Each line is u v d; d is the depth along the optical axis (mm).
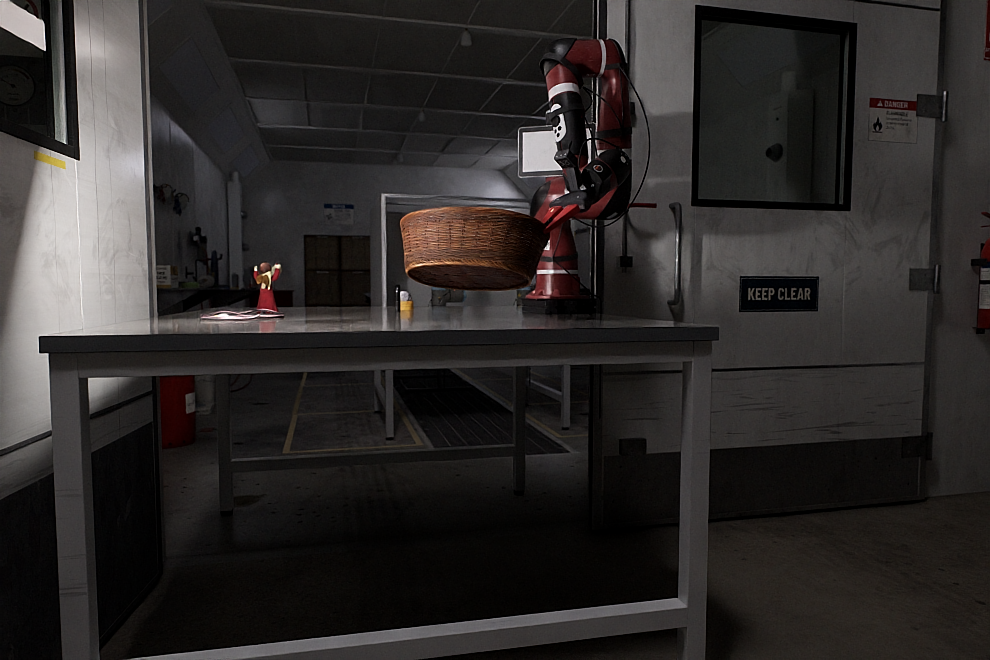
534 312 2185
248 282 7558
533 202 2112
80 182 1622
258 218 9436
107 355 1183
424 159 9342
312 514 2728
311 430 4317
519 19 4447
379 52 5074
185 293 4433
